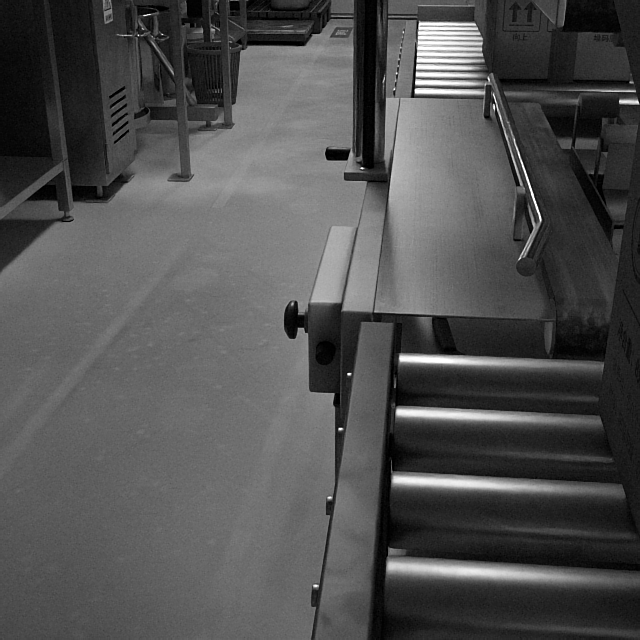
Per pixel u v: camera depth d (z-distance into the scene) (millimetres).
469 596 502
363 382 723
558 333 834
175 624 1329
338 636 480
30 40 2874
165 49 4497
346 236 1042
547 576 508
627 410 575
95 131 2978
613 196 1199
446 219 1059
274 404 1889
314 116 4213
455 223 1047
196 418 1841
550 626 495
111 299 2370
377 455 631
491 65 1777
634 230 576
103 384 1968
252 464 1695
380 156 1227
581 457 644
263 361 2059
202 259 2619
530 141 1360
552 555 580
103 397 1918
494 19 1748
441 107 1586
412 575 511
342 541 549
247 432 1793
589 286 872
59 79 2918
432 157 1298
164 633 1313
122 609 1357
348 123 4088
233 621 1334
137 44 3510
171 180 3302
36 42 2875
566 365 731
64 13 2828
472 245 983
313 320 887
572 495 577
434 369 734
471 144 1362
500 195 1140
